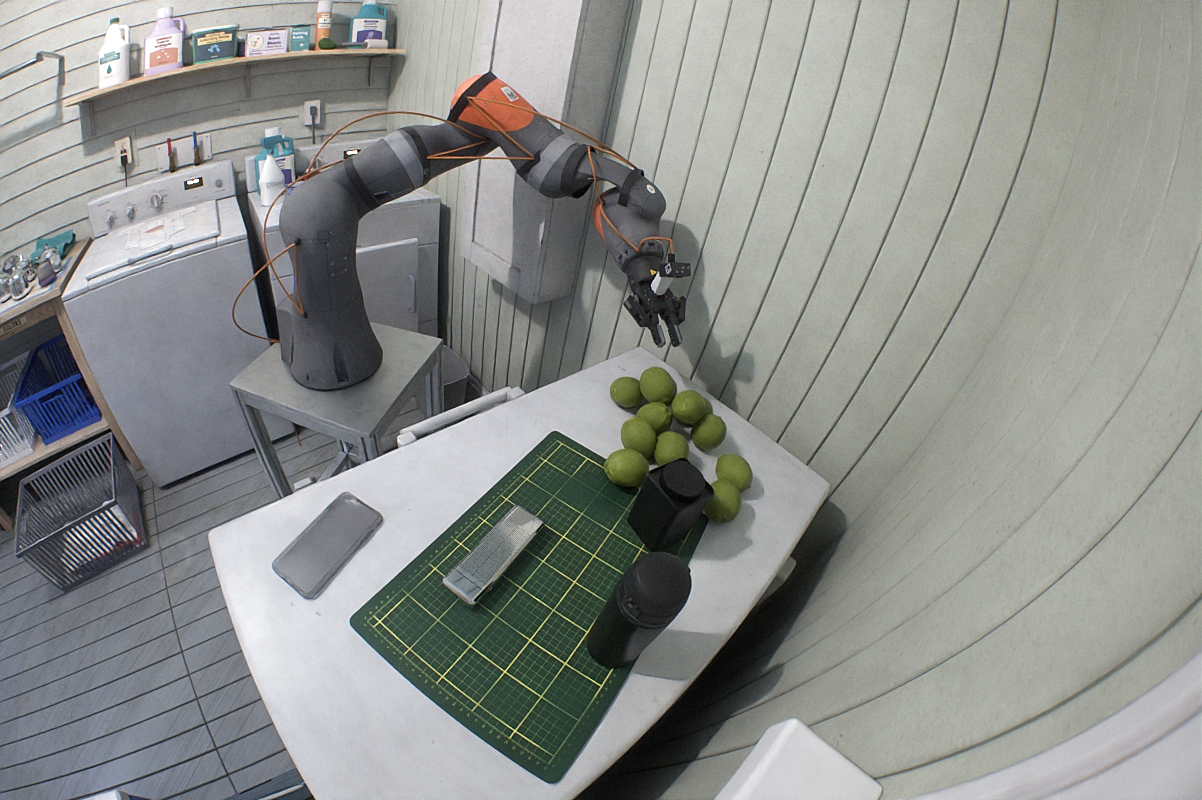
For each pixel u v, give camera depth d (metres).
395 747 0.331
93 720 0.524
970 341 0.540
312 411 0.848
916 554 0.359
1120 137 0.134
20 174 0.628
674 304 0.824
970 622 0.181
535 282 1.144
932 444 0.568
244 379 0.877
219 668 0.874
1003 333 0.445
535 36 0.837
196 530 1.195
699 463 0.742
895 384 0.675
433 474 0.630
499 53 0.942
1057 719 0.060
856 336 0.711
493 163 1.118
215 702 0.789
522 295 1.206
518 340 1.562
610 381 0.887
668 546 0.590
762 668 0.588
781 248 0.771
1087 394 0.163
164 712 0.688
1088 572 0.094
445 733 0.356
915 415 0.657
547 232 1.065
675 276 0.738
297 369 0.894
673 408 0.732
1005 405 0.329
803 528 0.656
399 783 0.301
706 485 0.559
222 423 1.353
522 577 0.523
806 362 0.811
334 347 0.878
